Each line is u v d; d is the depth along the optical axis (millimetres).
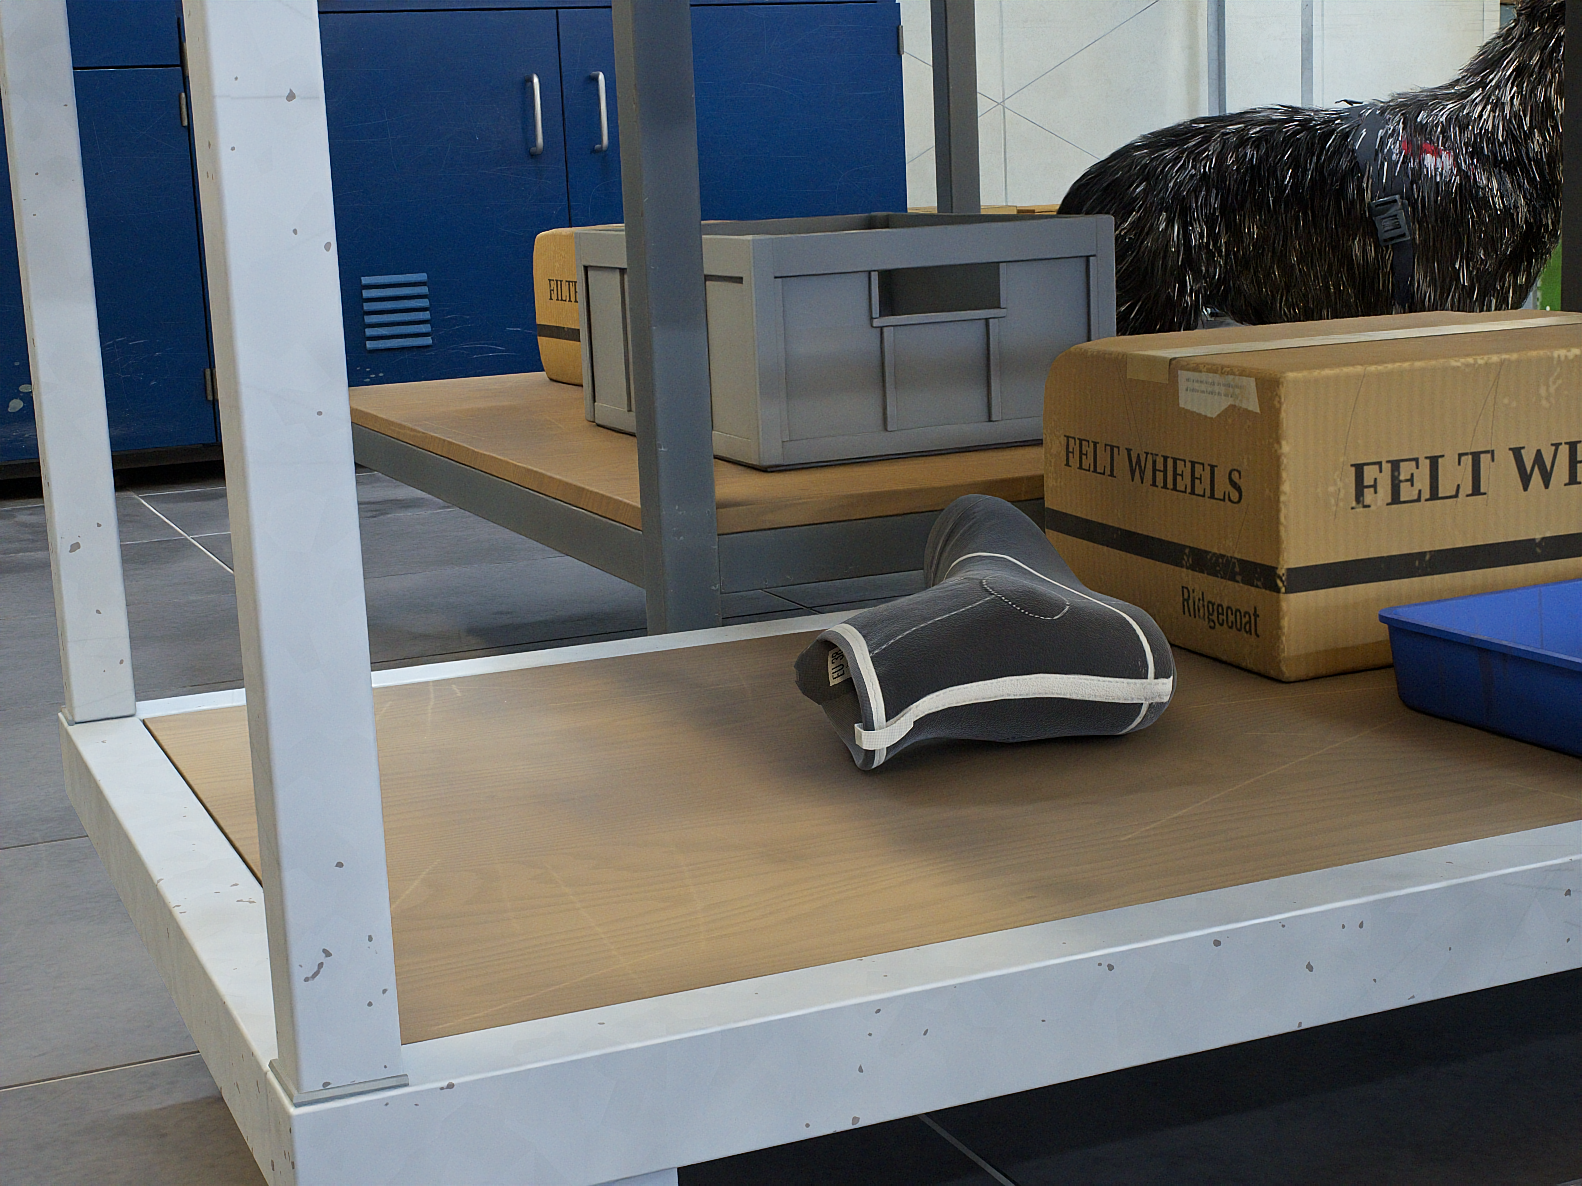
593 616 2557
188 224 3721
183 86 3709
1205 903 914
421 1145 772
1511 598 1242
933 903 932
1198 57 6310
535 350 3979
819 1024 824
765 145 4087
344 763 746
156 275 3714
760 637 1461
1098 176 2740
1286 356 1323
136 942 1530
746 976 859
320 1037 757
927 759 1152
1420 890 922
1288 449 1247
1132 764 1125
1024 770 1123
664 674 1369
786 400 1697
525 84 3902
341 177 3805
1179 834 1009
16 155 1249
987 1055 854
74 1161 1191
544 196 3944
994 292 1956
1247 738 1164
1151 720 1158
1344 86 6508
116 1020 1389
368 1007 762
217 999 872
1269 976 899
